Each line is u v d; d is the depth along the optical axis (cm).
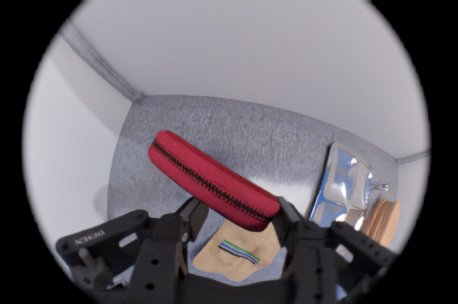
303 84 16.7
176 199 23.3
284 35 9.5
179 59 17.3
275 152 24.0
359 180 19.0
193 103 28.8
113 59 14.2
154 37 11.6
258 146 24.6
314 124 24.6
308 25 6.5
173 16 8.3
